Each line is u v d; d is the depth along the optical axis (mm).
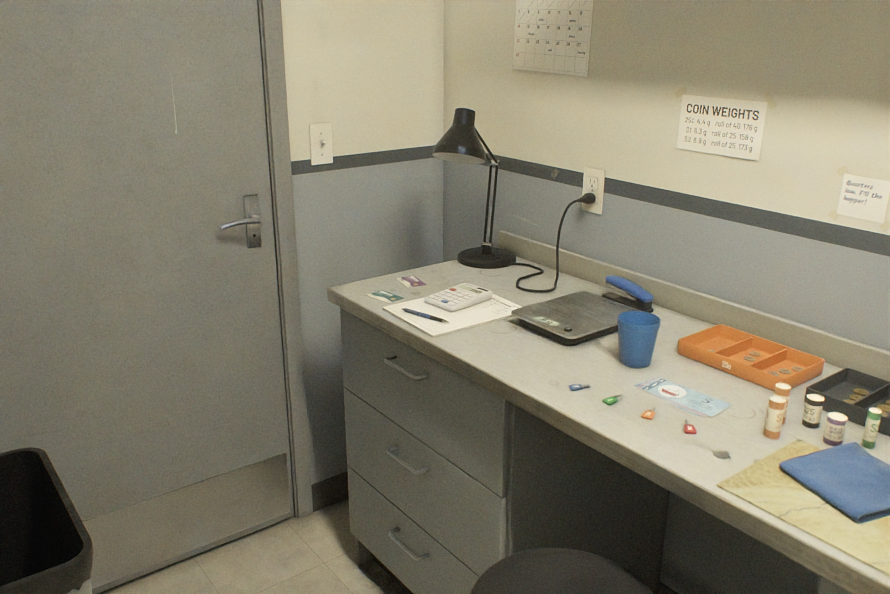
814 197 1568
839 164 1515
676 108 1785
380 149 2378
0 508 1774
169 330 2133
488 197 2238
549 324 1716
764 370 1555
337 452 2596
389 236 2486
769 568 1834
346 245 2398
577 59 1990
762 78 1606
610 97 1932
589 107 1992
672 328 1776
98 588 2214
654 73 1814
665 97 1803
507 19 2166
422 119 2441
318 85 2199
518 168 2252
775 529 1086
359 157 2342
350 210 2373
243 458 2385
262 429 2398
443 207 2582
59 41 1788
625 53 1869
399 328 1789
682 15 1725
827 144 1526
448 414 1745
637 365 1568
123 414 2119
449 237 2589
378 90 2319
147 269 2052
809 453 1237
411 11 2314
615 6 1865
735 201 1712
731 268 1754
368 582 2272
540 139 2157
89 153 1890
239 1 2007
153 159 1985
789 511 1113
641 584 1363
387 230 2475
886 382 1448
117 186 1950
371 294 1989
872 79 1436
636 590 1342
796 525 1082
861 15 1429
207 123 2042
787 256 1640
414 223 2531
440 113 2476
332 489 2622
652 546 2054
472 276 2130
